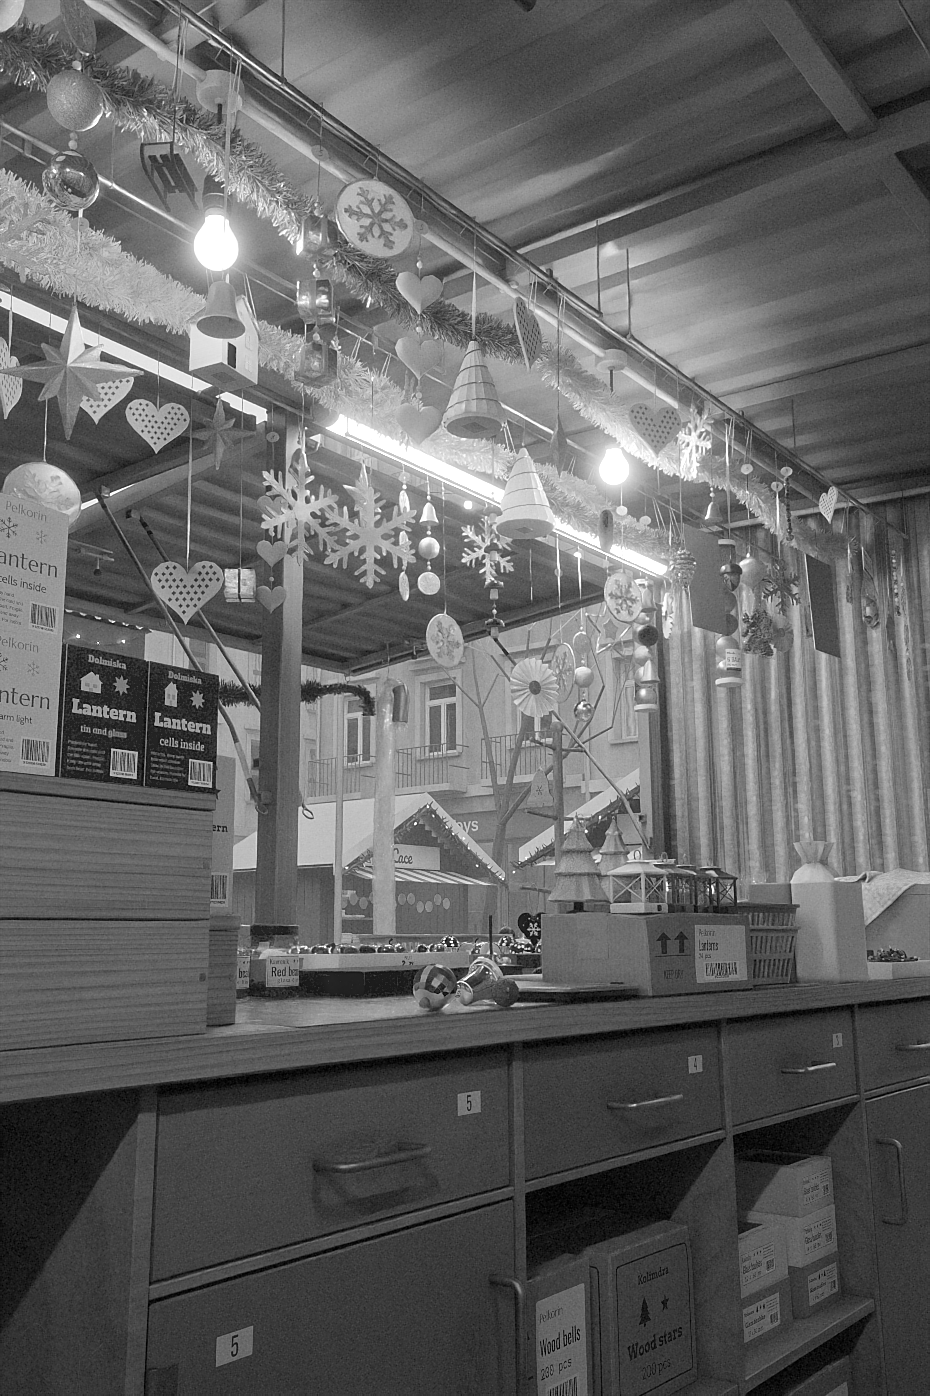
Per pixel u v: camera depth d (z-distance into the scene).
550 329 2.593
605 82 1.797
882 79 1.788
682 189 2.086
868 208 2.099
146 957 0.999
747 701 3.624
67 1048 0.927
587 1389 1.532
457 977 1.824
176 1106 1.029
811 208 2.126
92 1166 1.019
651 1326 1.645
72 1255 1.018
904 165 1.949
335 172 1.930
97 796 0.979
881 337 2.596
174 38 1.670
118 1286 0.979
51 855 0.942
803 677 3.519
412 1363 1.206
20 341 2.259
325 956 1.928
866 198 2.078
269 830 2.456
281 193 1.711
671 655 3.796
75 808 0.964
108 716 0.996
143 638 5.741
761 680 3.592
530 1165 1.399
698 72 1.799
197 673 1.074
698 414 2.887
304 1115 1.139
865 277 2.347
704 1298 1.749
